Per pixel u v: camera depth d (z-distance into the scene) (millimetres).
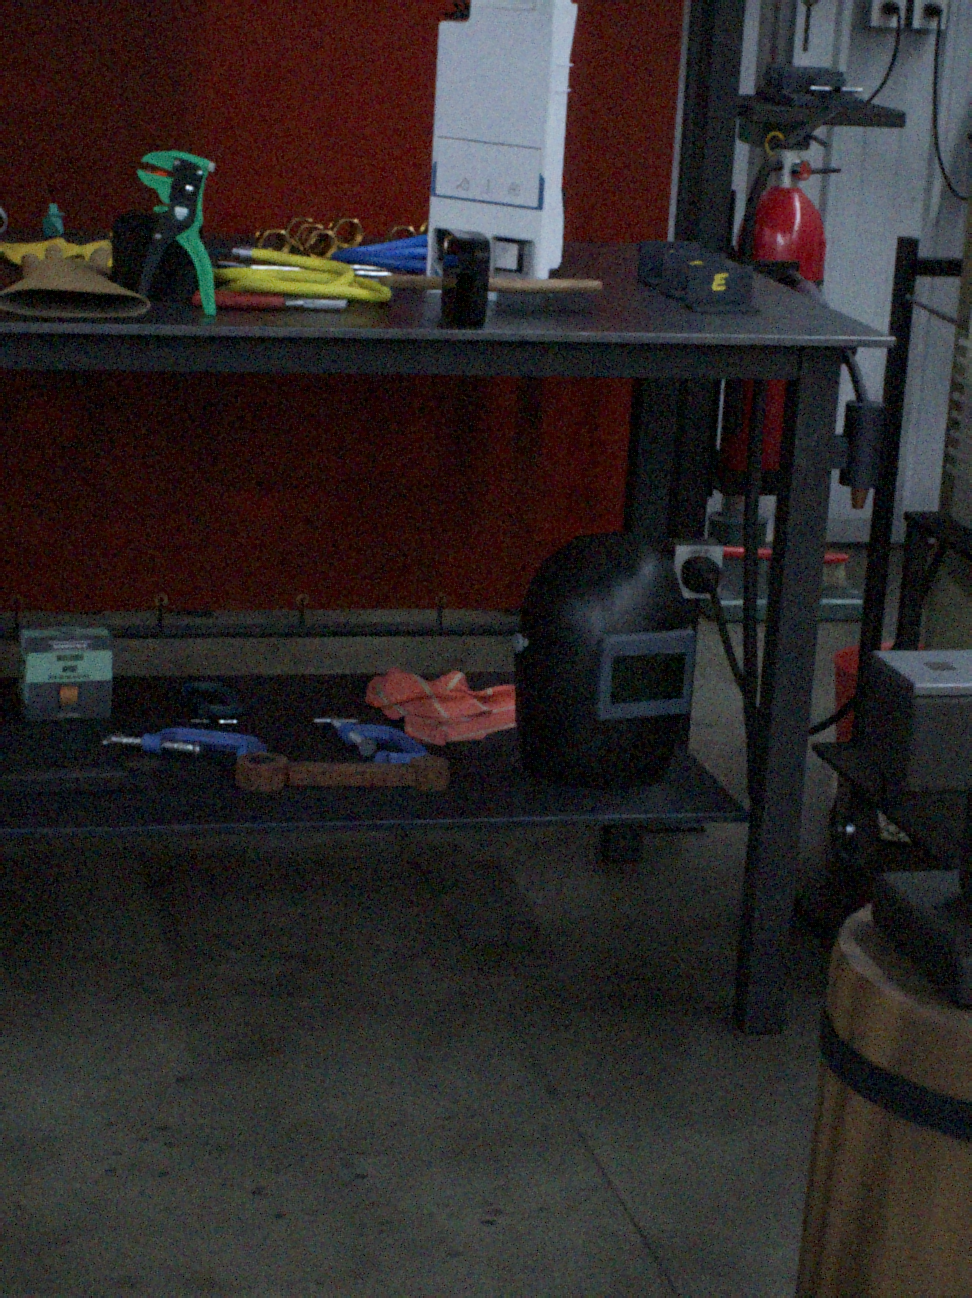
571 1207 3063
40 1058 3359
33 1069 3328
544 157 3316
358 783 3519
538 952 3771
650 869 4106
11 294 3157
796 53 5879
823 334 3282
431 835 4196
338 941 3770
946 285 6090
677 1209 3072
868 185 5989
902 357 3998
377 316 3230
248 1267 2895
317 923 3828
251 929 3794
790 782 3461
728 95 4011
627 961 3758
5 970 3611
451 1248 2958
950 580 3957
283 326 3127
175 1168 3101
